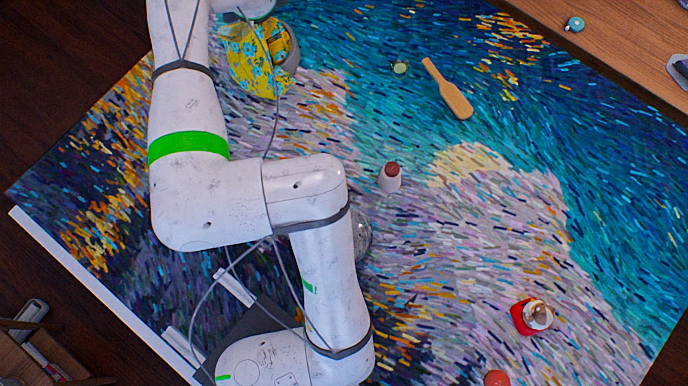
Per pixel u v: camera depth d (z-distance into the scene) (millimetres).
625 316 1257
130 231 1335
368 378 1224
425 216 1336
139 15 2497
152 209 747
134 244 1325
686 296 1268
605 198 1343
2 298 2111
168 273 1302
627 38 1513
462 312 1265
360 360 959
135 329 1266
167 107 778
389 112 1423
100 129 1420
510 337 1246
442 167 1374
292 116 1423
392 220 1334
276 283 1291
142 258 1314
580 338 1243
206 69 841
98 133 1416
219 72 1466
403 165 1377
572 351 1235
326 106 1430
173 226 726
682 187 1349
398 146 1393
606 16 1535
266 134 1408
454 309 1267
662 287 1275
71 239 1331
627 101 1423
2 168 2277
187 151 749
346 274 850
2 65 2427
